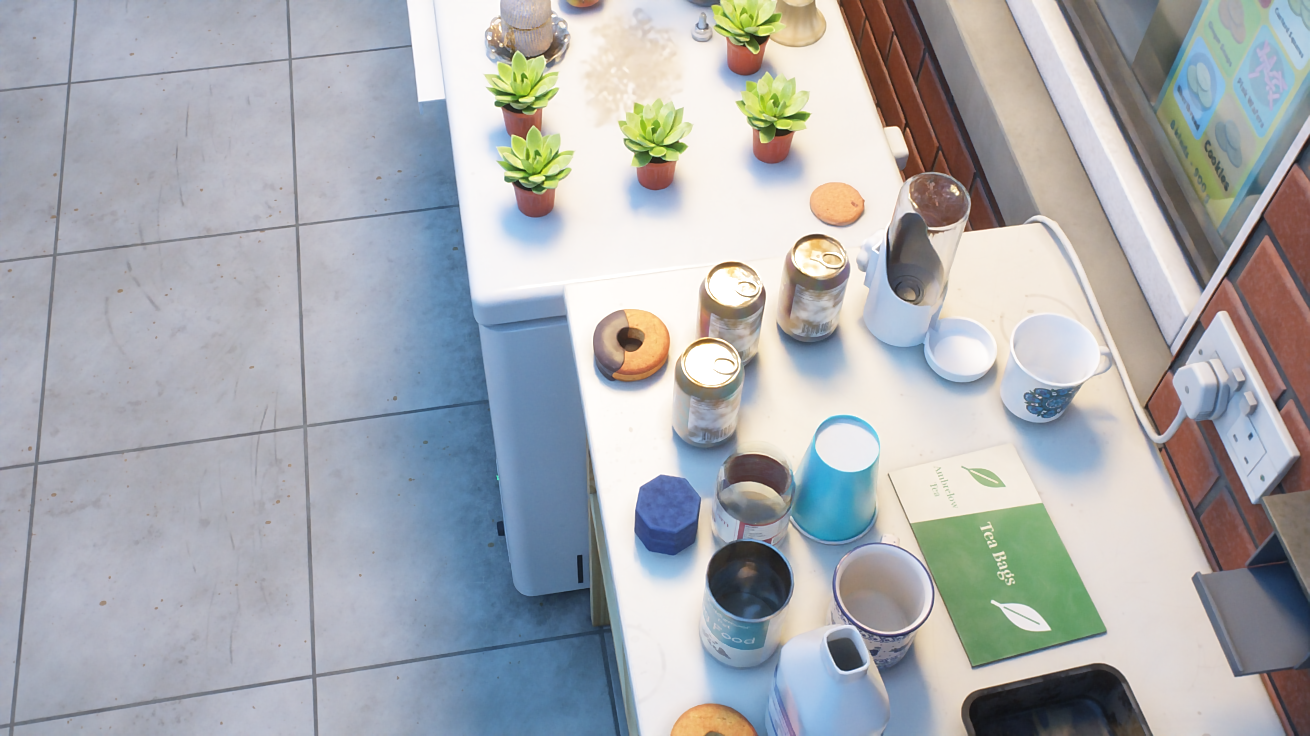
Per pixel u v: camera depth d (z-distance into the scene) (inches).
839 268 53.76
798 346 56.96
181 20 118.50
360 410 96.41
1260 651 44.65
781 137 63.38
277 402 96.79
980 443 54.36
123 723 84.00
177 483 93.20
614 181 64.59
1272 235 45.27
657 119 62.18
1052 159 62.83
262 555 90.19
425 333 100.08
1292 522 40.98
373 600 88.40
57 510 92.10
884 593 50.19
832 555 51.64
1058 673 47.26
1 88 113.94
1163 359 56.68
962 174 71.84
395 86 114.09
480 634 87.09
